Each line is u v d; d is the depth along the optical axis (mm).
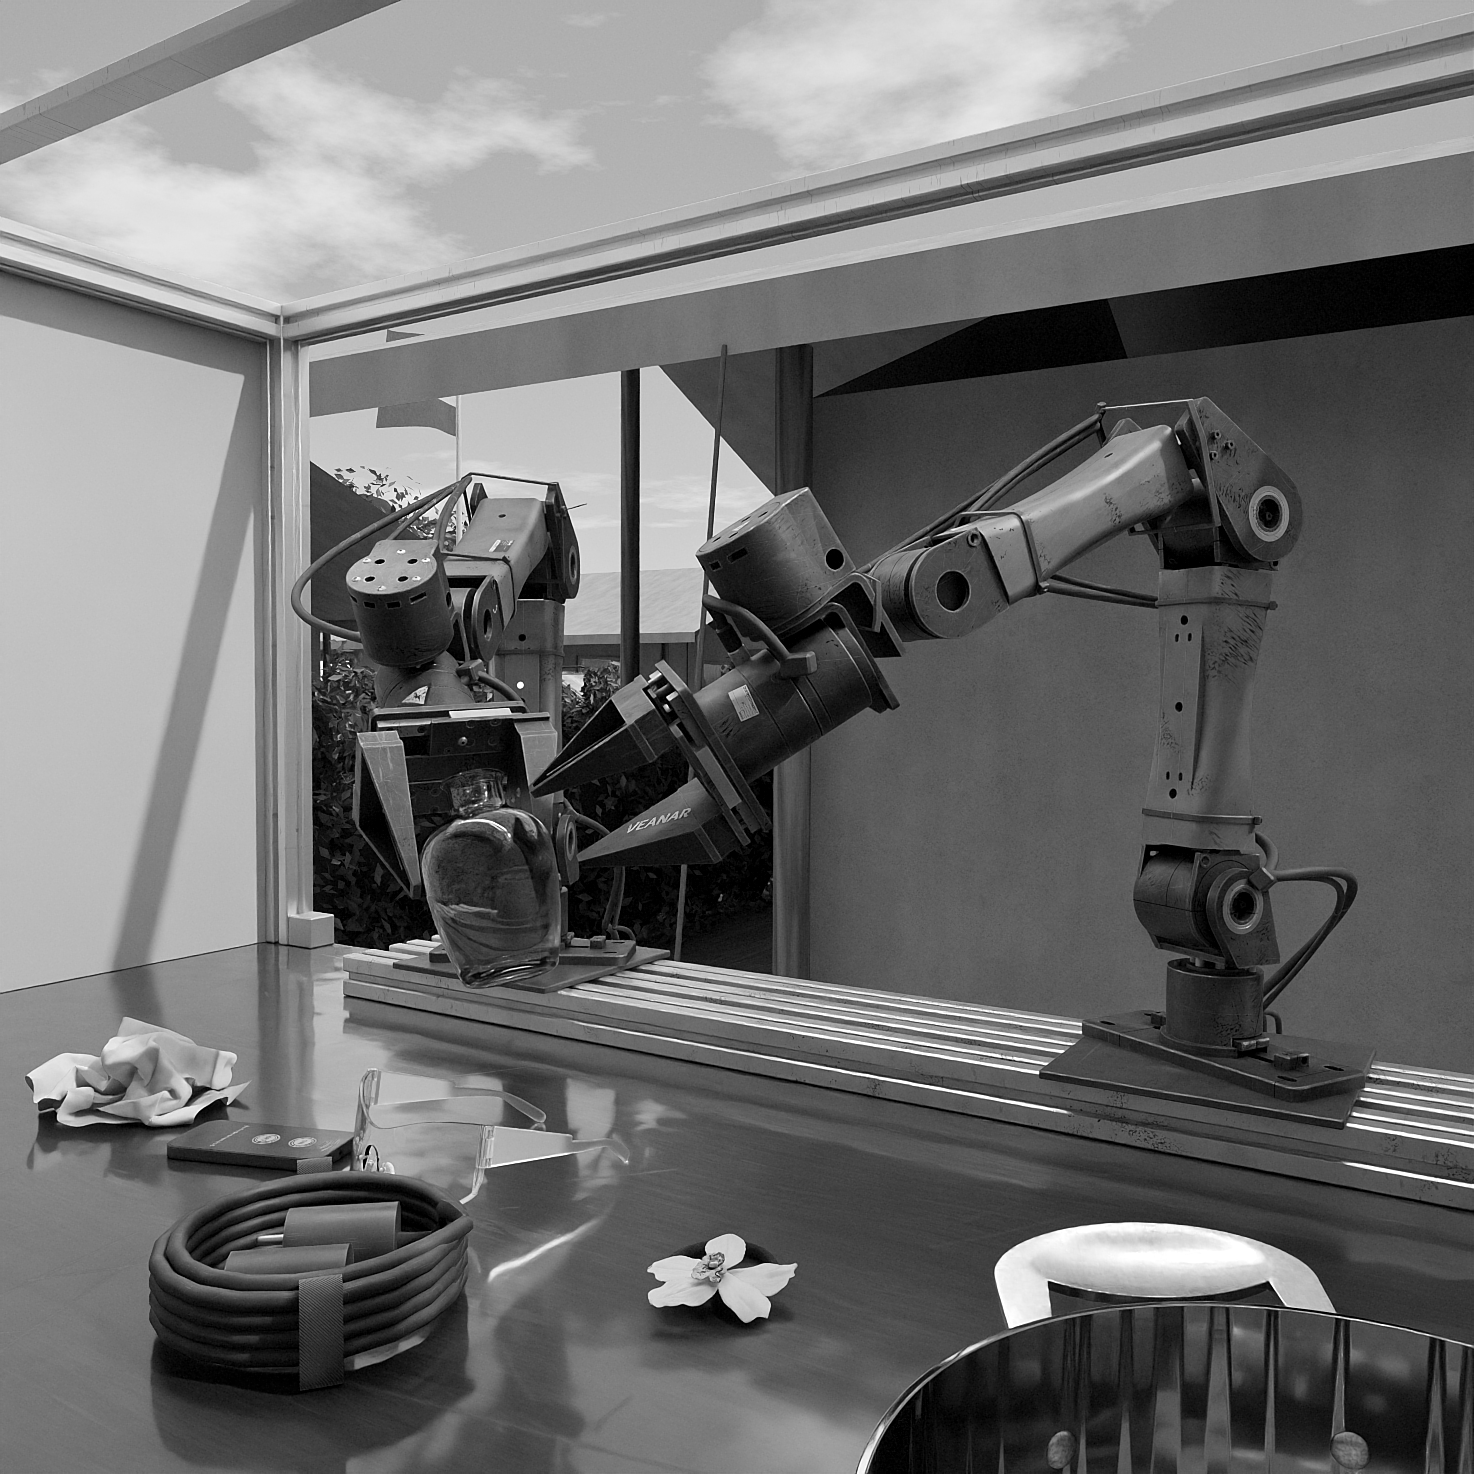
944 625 751
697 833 718
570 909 5194
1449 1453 377
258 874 1516
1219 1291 430
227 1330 552
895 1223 722
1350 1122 777
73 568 1316
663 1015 1049
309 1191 679
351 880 3993
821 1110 918
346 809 4306
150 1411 531
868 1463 315
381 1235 635
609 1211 737
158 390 1393
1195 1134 824
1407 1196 758
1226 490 827
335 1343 544
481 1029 1134
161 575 1401
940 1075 917
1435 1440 379
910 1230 713
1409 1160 763
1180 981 877
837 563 743
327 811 4195
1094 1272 440
